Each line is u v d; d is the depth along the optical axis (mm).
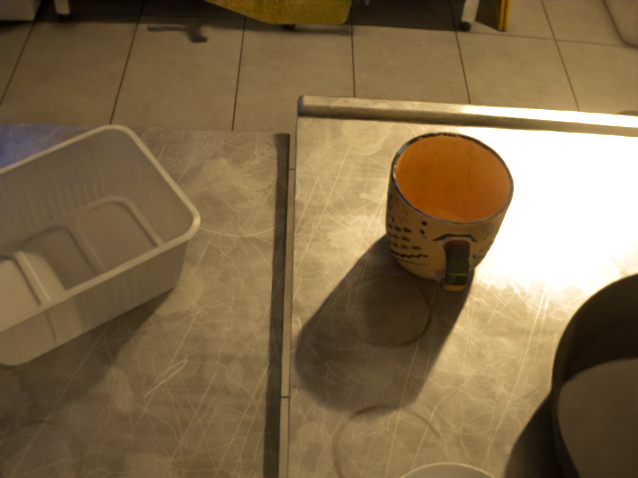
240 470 536
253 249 660
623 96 2213
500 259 644
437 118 743
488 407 556
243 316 617
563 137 744
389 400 556
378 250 642
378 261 634
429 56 2259
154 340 598
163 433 549
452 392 563
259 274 644
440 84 2181
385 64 2221
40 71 2120
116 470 529
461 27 2349
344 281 620
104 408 558
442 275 589
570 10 2479
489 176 615
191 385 576
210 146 734
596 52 2341
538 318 608
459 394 562
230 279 639
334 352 578
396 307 607
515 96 2172
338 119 738
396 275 627
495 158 602
